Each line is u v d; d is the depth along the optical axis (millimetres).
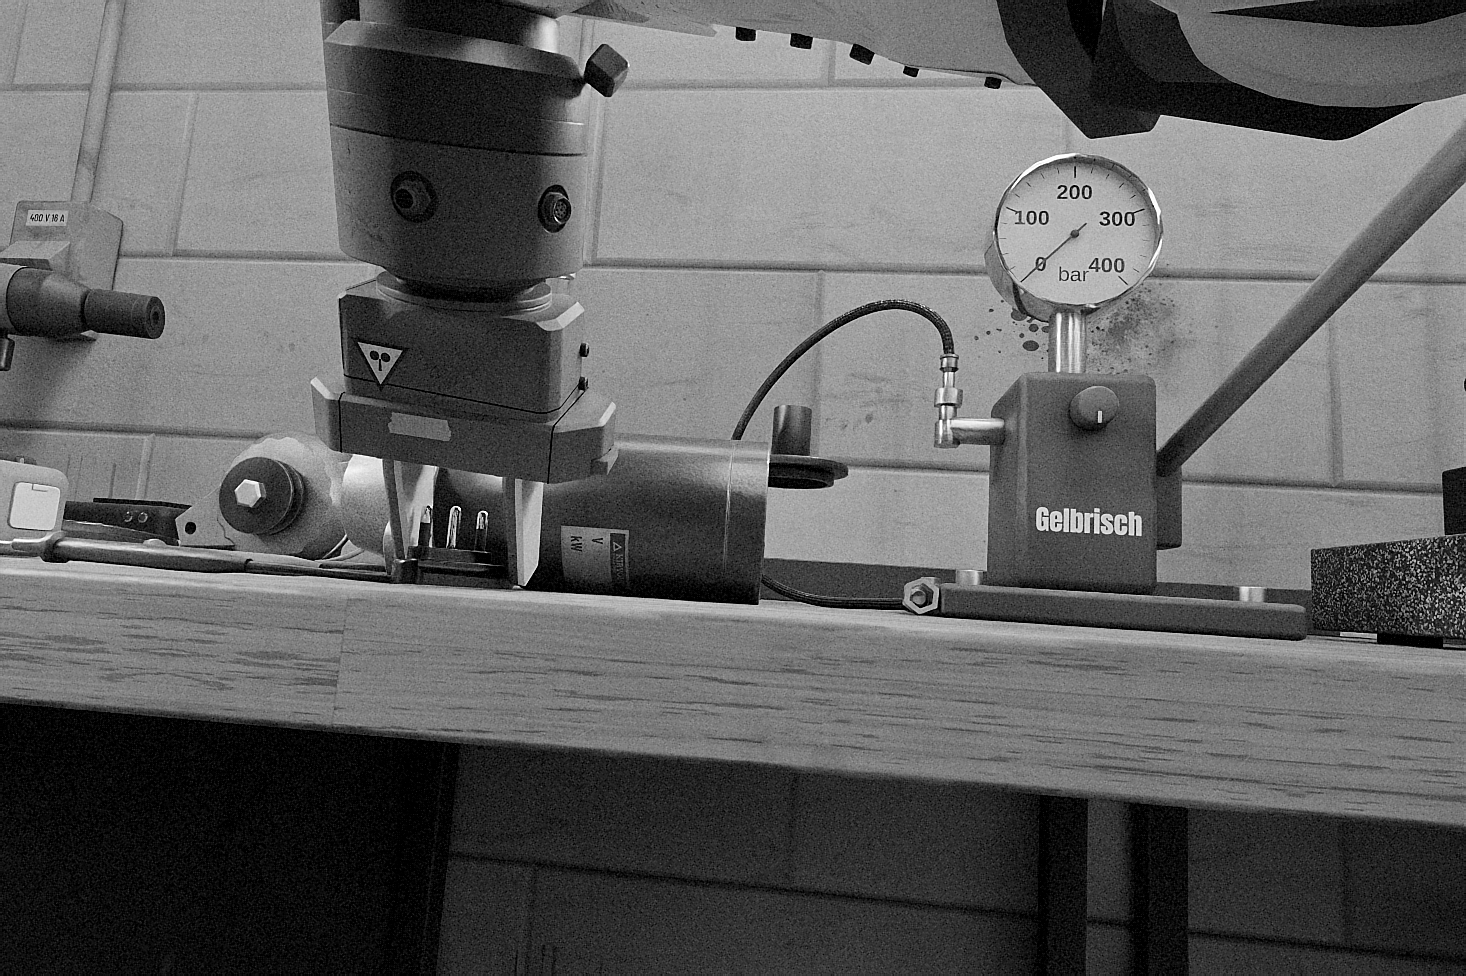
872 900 904
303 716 221
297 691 222
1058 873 828
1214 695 198
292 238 1086
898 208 1004
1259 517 913
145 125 1133
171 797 575
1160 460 478
